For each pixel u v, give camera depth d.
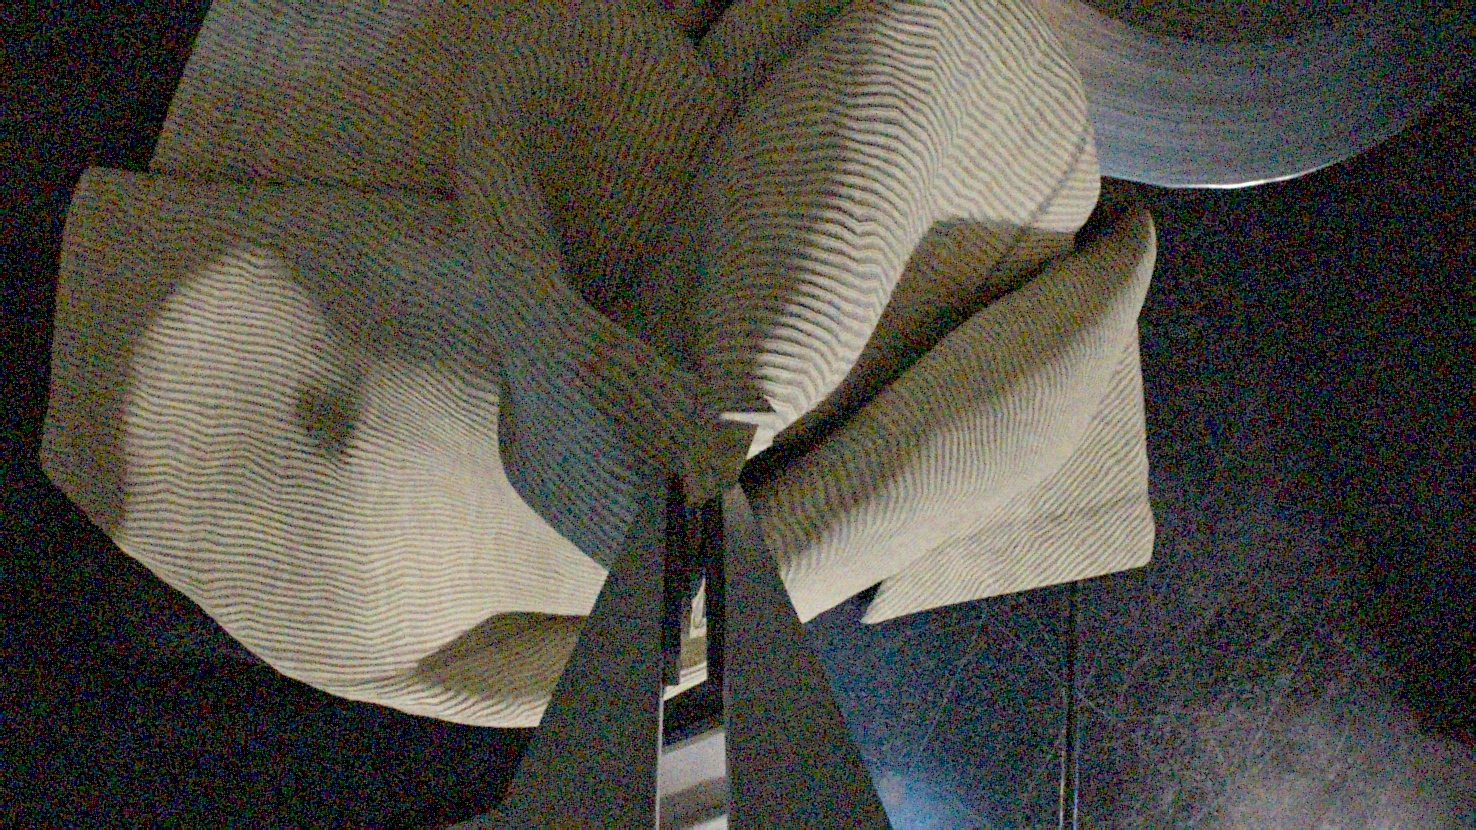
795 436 0.210
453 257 0.247
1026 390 0.227
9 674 0.301
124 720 0.312
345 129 0.273
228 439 0.279
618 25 0.223
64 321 0.281
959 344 0.227
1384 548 0.360
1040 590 0.353
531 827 0.105
